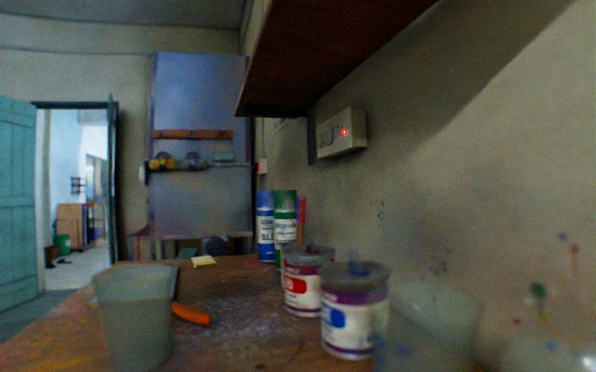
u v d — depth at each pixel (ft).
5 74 7.768
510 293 0.865
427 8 1.131
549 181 0.750
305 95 2.378
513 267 0.860
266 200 2.659
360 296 1.017
